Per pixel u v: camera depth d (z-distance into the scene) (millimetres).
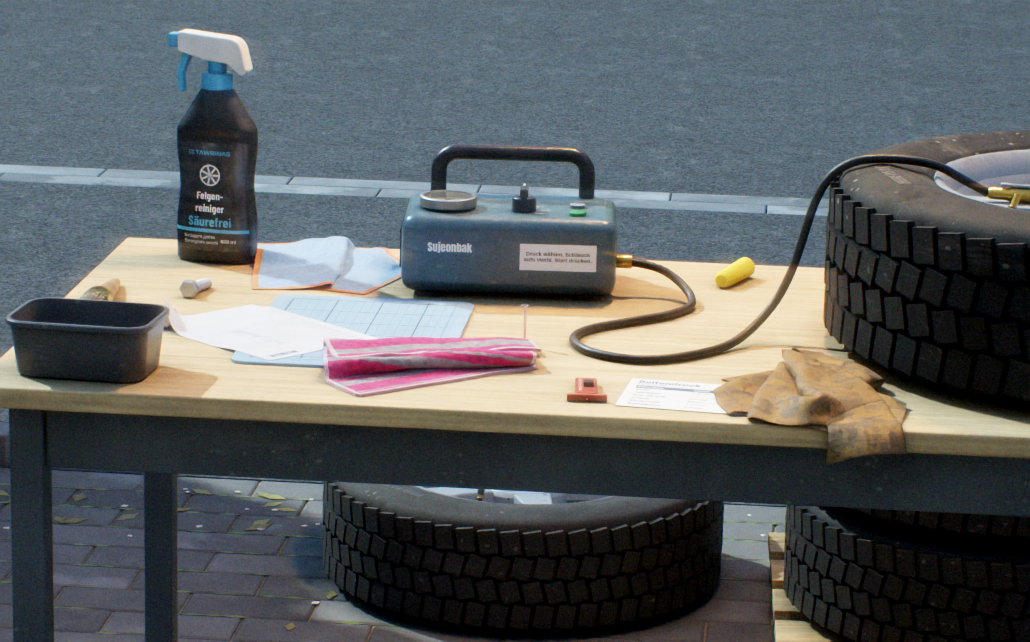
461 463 2938
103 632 4452
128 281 3375
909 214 2964
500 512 4445
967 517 4102
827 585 4266
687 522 4532
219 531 4938
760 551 4903
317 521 5002
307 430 2944
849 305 3058
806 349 3148
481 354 3018
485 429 2887
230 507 5066
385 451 2942
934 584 4138
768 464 2909
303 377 2987
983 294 2892
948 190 3075
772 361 3095
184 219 3470
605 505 4483
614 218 3348
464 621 4456
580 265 3312
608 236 3306
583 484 2931
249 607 4576
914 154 3219
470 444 2932
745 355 3117
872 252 3009
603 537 4436
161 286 3355
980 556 4120
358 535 4538
